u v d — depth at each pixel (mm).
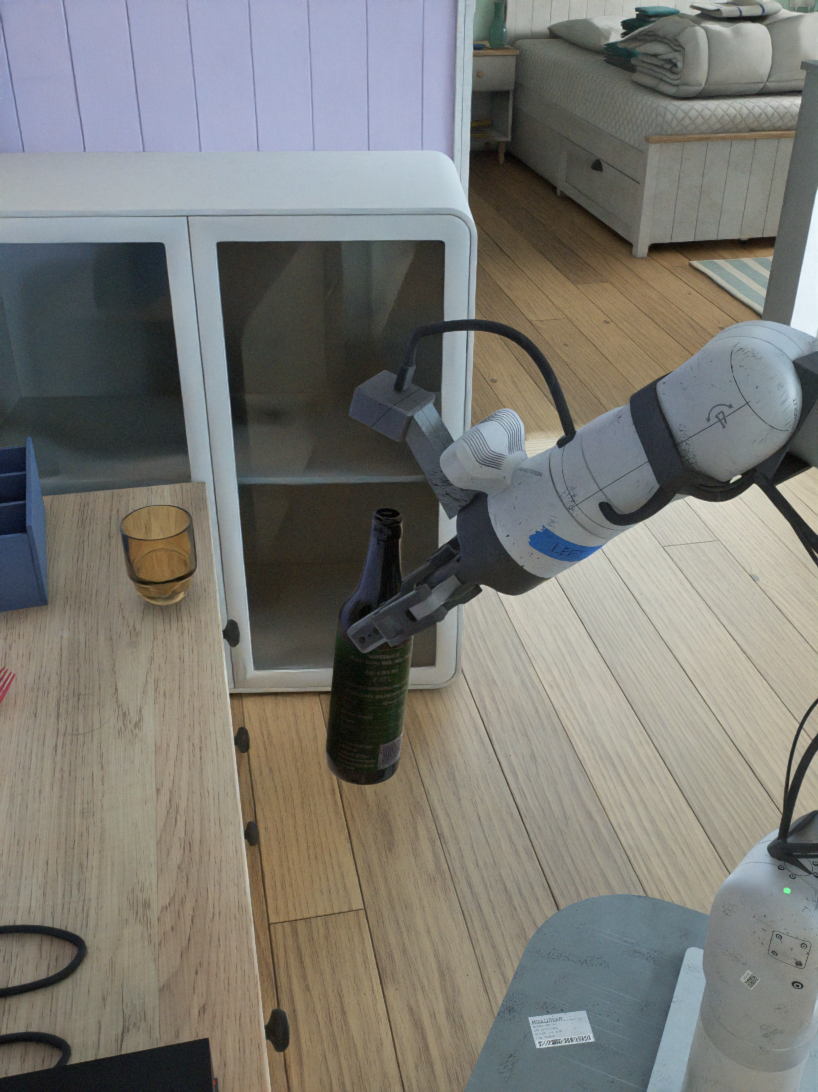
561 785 1798
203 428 1699
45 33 2093
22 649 1116
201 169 1728
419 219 1543
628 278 4064
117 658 1103
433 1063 1376
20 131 2172
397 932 1546
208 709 1036
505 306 3797
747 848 1681
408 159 1794
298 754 1859
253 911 1577
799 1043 870
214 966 792
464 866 1650
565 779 1810
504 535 695
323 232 1547
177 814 920
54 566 1249
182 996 771
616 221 4457
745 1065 887
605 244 4439
